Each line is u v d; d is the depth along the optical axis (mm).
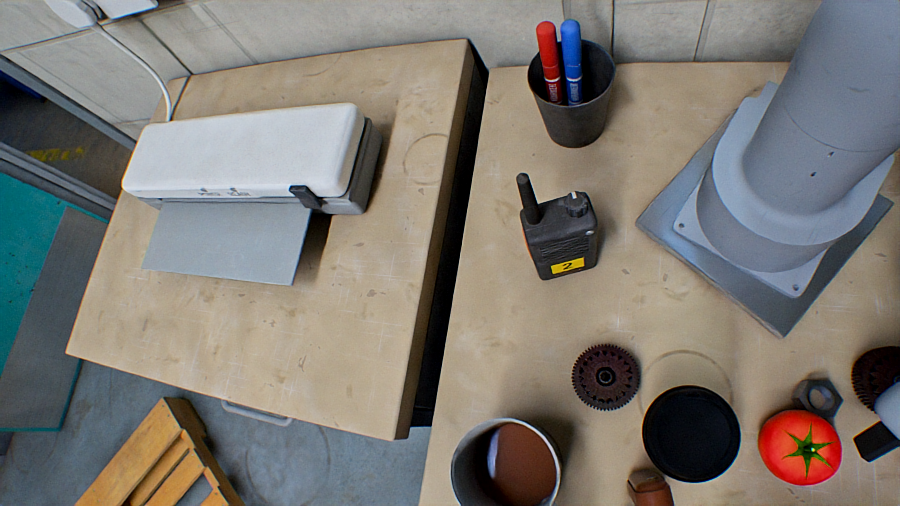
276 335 485
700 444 284
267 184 457
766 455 326
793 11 416
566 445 405
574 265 425
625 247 446
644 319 419
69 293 1577
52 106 2379
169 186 507
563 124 448
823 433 310
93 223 1652
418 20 533
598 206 467
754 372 376
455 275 555
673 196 435
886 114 205
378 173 512
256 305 505
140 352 538
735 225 347
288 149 459
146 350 536
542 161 502
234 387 480
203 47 631
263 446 1297
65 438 1545
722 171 354
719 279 398
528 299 459
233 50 631
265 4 536
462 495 349
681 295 416
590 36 510
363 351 449
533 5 482
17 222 1395
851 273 374
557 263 413
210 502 1169
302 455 1253
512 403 431
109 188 1928
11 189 1371
